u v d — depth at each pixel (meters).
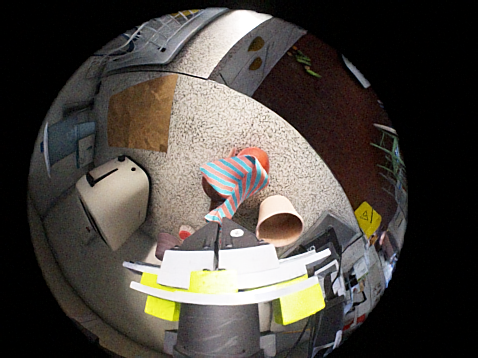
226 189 0.191
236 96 0.157
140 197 0.276
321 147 0.776
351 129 0.499
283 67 0.465
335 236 0.216
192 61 0.121
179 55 0.109
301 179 0.204
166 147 0.241
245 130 0.189
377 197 0.583
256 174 0.150
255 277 0.062
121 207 0.213
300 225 0.190
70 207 0.271
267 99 0.723
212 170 0.182
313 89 0.490
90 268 0.216
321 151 0.795
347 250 0.253
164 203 0.338
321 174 0.183
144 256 0.414
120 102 0.186
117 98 0.177
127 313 0.194
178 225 0.375
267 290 0.059
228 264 0.074
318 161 0.173
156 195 0.330
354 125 0.447
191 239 0.106
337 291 0.107
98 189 0.164
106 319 0.109
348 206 0.186
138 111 0.201
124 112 0.204
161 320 0.246
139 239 0.453
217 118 0.188
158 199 0.337
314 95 0.525
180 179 0.279
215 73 0.146
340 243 0.232
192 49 0.098
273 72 0.538
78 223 0.277
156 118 0.207
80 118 0.176
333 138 0.671
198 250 0.089
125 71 0.121
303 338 0.231
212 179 0.184
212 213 0.164
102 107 0.195
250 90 0.551
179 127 0.212
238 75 0.255
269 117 0.164
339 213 0.205
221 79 0.212
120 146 0.267
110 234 0.202
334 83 0.298
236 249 0.083
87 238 0.264
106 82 0.130
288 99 0.659
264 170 0.155
